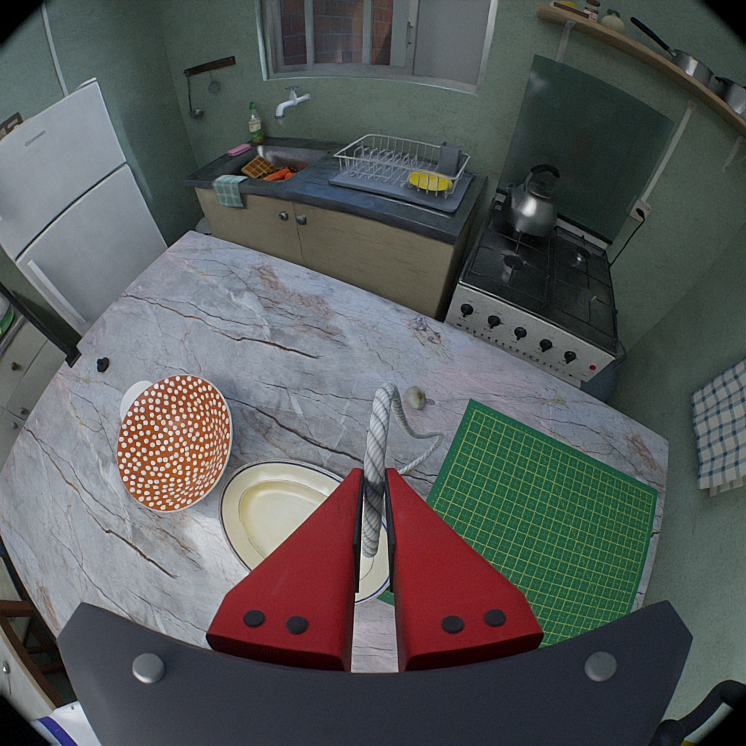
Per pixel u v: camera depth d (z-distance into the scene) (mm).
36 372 776
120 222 803
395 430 601
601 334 699
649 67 332
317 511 92
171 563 436
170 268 836
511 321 781
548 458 570
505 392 650
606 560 447
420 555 68
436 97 807
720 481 412
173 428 549
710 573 332
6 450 641
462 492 538
